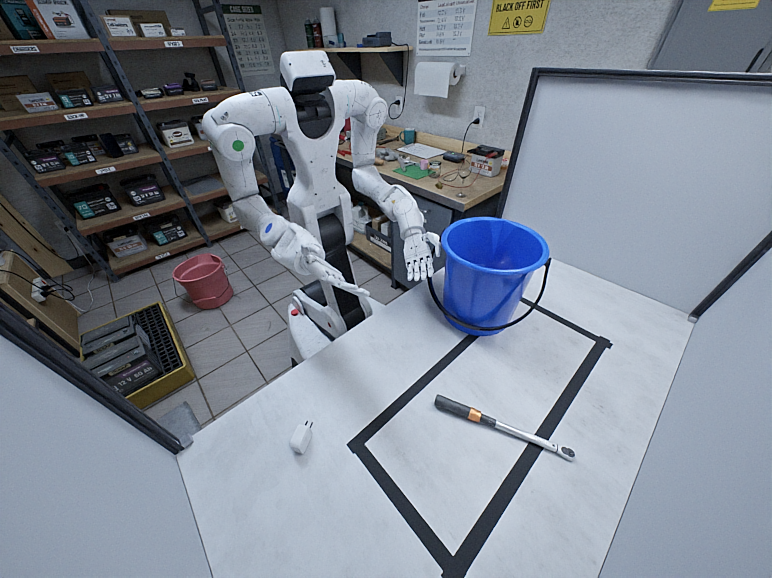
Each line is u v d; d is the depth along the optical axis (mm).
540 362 773
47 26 1681
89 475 353
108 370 1396
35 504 268
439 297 978
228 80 2676
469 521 525
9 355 345
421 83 1770
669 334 830
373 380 748
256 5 2554
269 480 584
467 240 882
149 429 557
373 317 918
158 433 570
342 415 681
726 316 673
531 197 1080
